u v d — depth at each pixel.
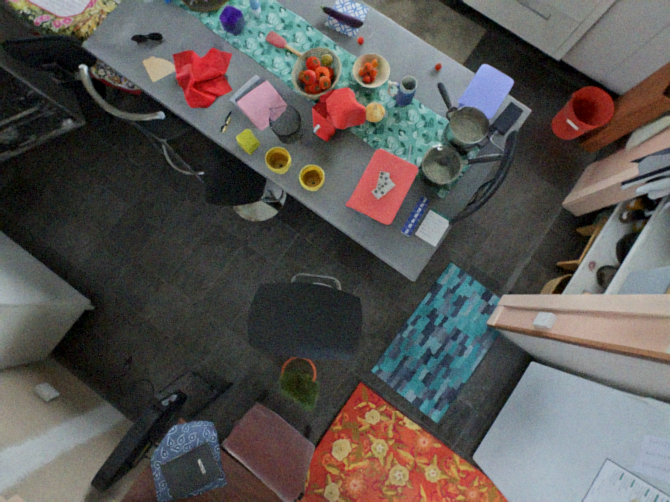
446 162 1.433
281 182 1.562
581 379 1.812
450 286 2.400
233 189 1.879
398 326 2.369
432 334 2.356
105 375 2.320
